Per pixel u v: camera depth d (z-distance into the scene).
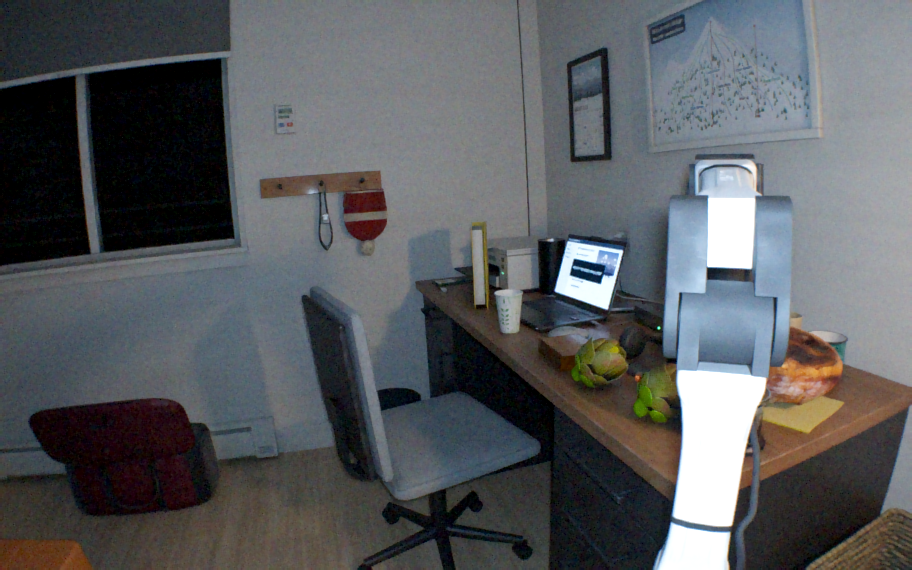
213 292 2.006
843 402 0.763
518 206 2.313
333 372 1.205
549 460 2.030
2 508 1.597
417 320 2.275
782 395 0.733
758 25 1.041
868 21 0.771
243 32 1.853
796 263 1.066
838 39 0.852
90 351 1.890
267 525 1.663
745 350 0.323
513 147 2.257
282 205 2.026
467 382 1.860
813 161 0.981
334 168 2.059
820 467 0.702
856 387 0.815
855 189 0.885
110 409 1.473
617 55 1.650
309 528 1.651
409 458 1.260
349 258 2.142
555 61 2.081
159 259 1.871
